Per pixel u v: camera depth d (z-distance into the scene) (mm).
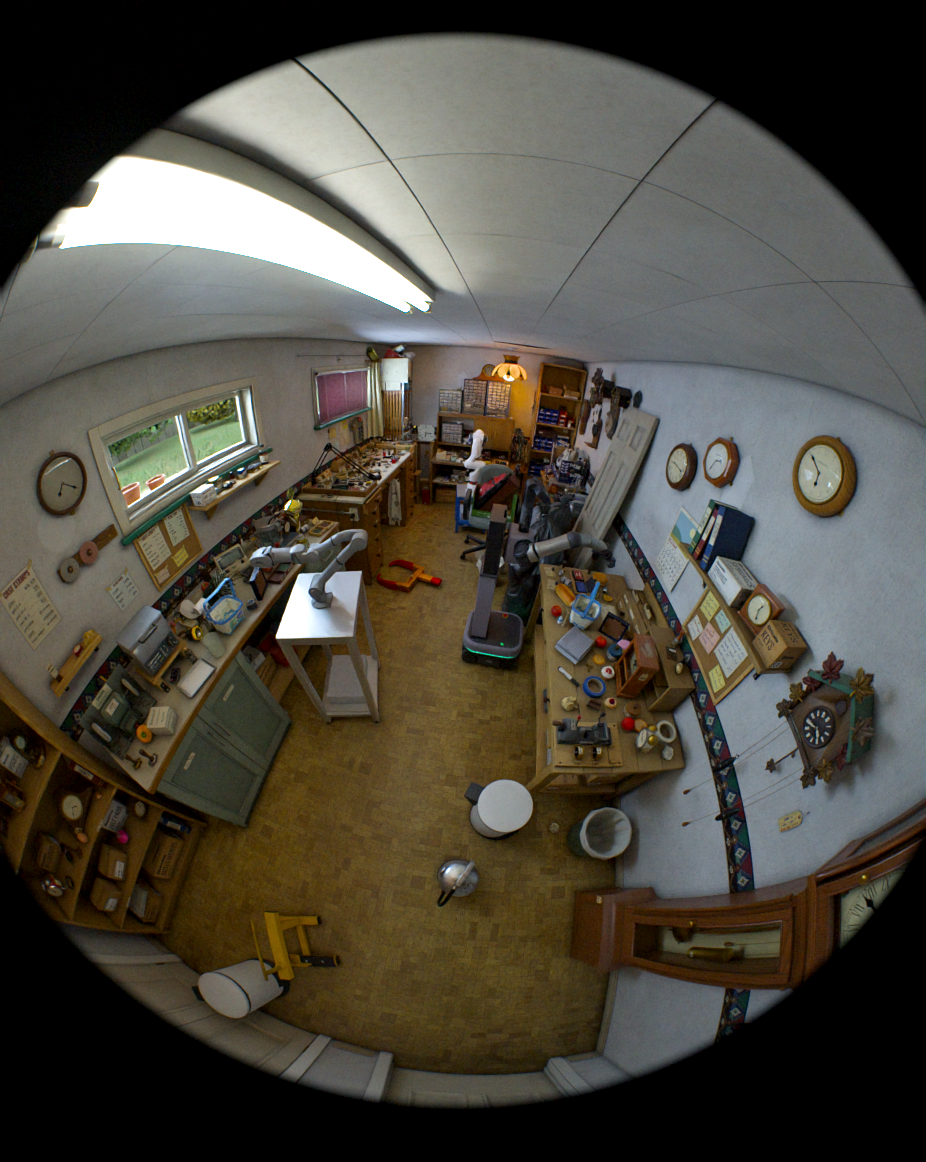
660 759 993
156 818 693
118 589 877
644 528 1801
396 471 3092
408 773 1579
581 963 612
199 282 347
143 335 500
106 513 768
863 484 319
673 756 994
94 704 579
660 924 419
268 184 114
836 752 257
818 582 509
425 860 1166
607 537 2457
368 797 1429
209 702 990
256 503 1903
